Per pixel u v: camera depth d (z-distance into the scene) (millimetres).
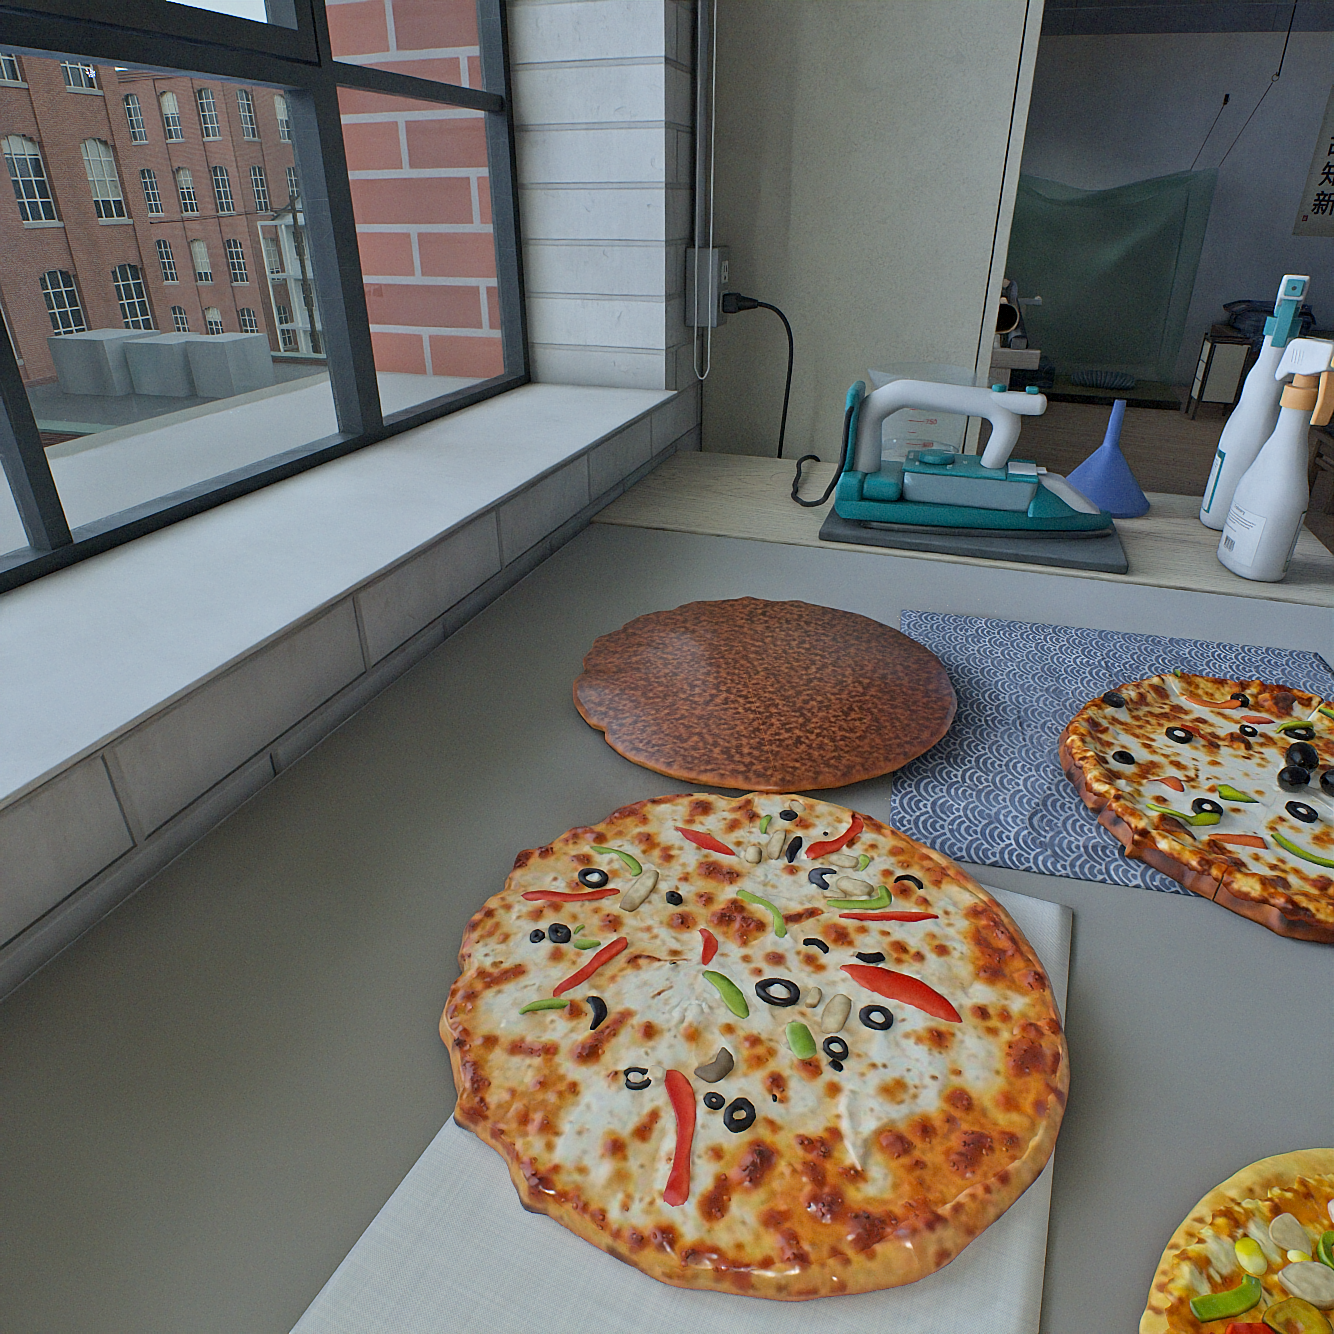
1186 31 5569
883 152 1146
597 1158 324
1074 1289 293
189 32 650
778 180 1200
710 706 614
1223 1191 314
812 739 576
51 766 403
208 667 490
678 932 426
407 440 953
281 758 580
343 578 605
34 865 420
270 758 570
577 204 1130
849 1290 287
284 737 580
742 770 546
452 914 452
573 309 1194
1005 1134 331
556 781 557
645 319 1170
